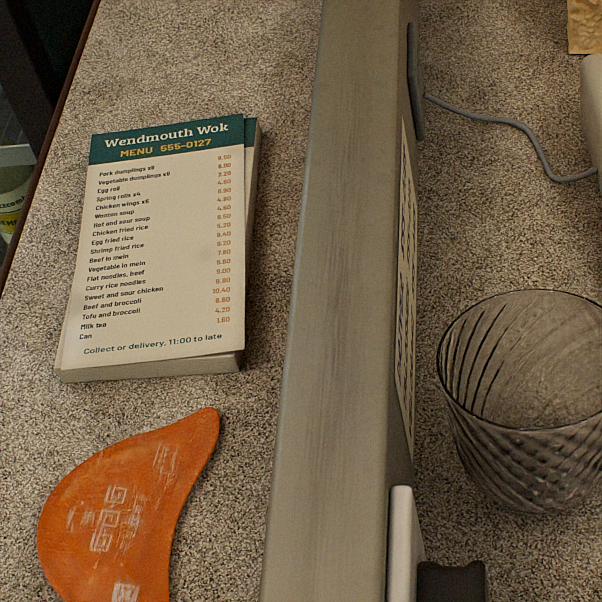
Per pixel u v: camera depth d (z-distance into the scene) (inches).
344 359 20.19
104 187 29.41
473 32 32.48
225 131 30.07
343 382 19.86
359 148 23.80
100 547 22.59
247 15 34.78
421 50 32.28
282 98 31.79
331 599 17.16
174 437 24.26
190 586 22.21
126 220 28.48
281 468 18.88
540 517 22.01
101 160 30.10
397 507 18.36
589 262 26.10
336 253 21.91
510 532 21.90
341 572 17.44
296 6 34.70
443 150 29.36
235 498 23.41
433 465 23.19
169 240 27.77
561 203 27.47
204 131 30.21
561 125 29.31
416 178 28.12
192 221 28.08
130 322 26.13
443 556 21.79
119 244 27.96
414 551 18.43
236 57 33.41
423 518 22.42
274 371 25.45
